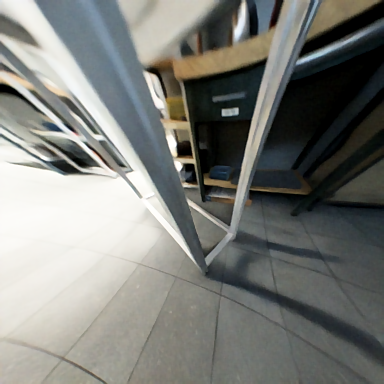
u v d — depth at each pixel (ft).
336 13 1.271
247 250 2.362
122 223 3.209
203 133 3.734
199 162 2.649
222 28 2.534
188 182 4.073
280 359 1.464
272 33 1.355
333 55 1.255
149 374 1.455
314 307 1.747
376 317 1.746
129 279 2.107
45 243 2.897
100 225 3.204
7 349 1.806
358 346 1.576
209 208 3.499
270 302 1.760
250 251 2.344
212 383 1.384
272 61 0.696
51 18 0.209
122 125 0.276
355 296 1.866
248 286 1.897
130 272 2.193
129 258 2.402
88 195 4.441
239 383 1.379
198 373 1.419
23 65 1.790
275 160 3.702
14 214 3.734
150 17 1.113
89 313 1.868
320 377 1.428
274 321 1.635
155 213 2.823
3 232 3.247
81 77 0.234
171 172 0.421
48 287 2.210
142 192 4.496
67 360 1.636
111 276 2.183
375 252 2.332
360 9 1.257
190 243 0.869
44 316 1.947
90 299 1.984
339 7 1.259
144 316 1.742
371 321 1.716
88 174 5.965
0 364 1.739
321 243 2.443
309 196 2.542
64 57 0.233
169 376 1.429
